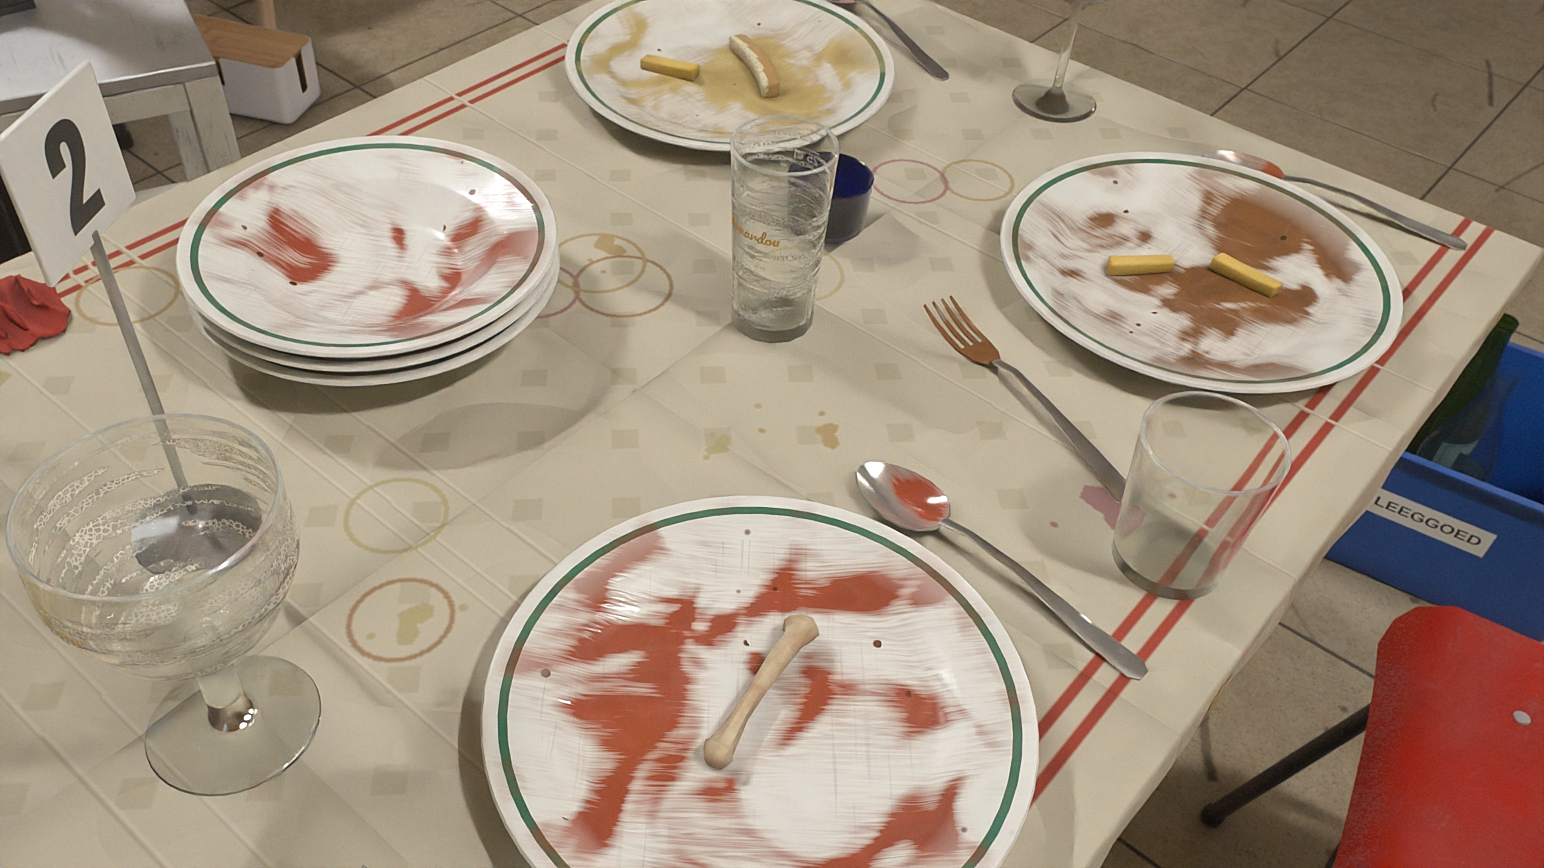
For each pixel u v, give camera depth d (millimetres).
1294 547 768
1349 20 2845
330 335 778
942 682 675
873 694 672
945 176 1026
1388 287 913
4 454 772
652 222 965
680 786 629
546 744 634
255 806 622
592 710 657
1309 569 772
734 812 621
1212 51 2726
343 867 603
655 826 614
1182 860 1437
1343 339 879
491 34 2636
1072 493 791
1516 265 975
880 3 1223
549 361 852
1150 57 2697
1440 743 1015
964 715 658
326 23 2630
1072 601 732
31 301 851
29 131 548
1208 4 2873
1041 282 906
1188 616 729
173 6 1439
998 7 2822
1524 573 1603
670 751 643
